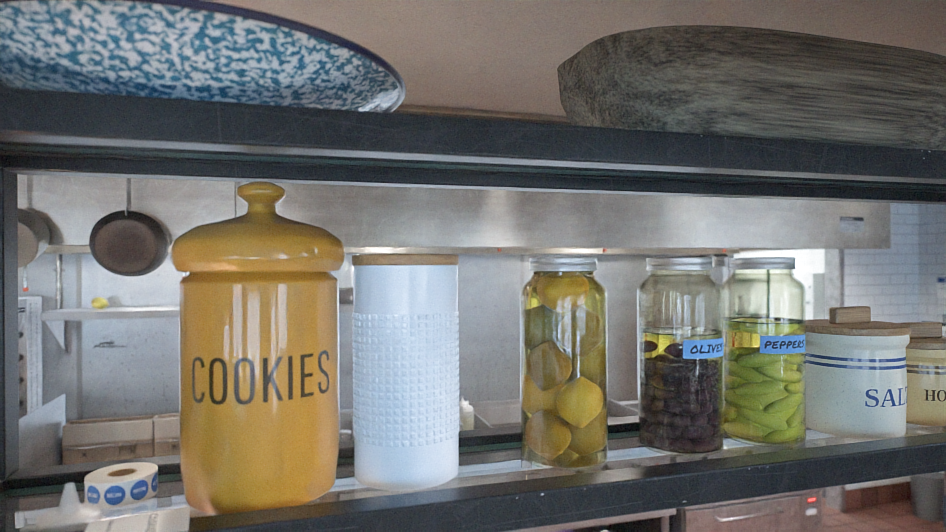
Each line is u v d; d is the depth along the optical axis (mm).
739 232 2776
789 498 3311
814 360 911
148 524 561
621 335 4016
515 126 639
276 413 614
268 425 611
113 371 3163
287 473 620
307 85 591
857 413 868
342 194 2267
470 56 1489
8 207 706
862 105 770
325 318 659
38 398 2947
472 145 625
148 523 563
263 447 609
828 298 4624
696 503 702
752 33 715
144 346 3204
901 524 4302
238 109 561
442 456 693
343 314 3500
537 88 1759
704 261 808
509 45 1417
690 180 937
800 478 745
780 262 843
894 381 865
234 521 572
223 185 2148
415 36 1358
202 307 610
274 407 613
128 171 730
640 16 1256
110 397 3159
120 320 3172
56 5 461
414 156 626
